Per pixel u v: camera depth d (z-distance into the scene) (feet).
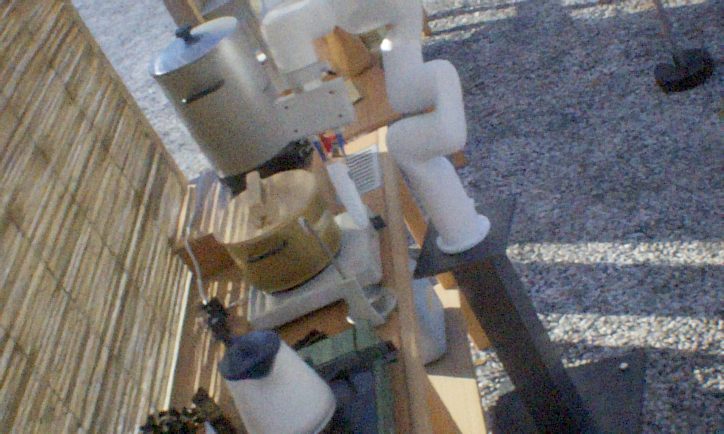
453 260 7.996
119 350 7.109
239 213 7.648
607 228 11.113
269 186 7.776
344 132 13.517
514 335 8.449
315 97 6.650
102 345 6.912
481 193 12.836
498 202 8.351
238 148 8.429
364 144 9.378
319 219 7.451
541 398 8.778
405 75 7.714
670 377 8.984
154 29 26.308
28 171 6.947
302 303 7.437
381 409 6.002
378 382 6.207
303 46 6.546
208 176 9.483
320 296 7.420
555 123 13.338
